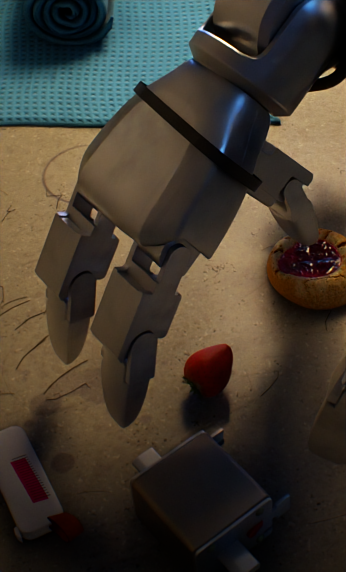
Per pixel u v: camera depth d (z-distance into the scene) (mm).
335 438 414
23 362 605
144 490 508
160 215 494
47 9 809
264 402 581
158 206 496
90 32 827
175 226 492
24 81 799
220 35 533
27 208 700
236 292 641
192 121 505
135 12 865
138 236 498
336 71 532
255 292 640
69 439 566
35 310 634
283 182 563
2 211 698
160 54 821
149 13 864
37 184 717
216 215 501
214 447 525
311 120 759
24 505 526
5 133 758
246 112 508
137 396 524
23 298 641
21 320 629
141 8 869
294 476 546
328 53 521
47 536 525
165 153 506
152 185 502
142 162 512
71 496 541
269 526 517
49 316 572
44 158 737
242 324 622
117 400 527
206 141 495
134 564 513
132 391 520
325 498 536
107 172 523
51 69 810
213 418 574
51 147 745
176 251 498
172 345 612
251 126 511
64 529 504
